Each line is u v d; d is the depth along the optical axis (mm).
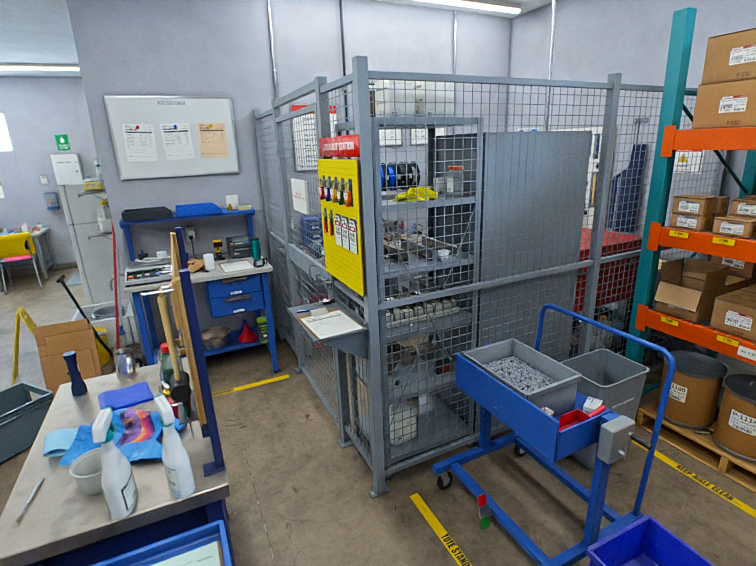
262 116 3347
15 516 1080
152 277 2976
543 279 2528
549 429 1549
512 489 2275
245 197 3772
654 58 3264
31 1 3409
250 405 3125
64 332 3086
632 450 2521
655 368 3198
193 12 3252
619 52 3505
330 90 1991
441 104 2096
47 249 7047
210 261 3239
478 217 2199
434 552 1935
